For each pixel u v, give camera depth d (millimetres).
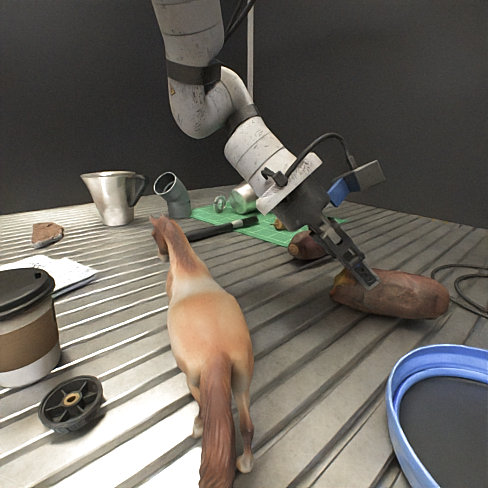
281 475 181
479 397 231
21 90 788
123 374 263
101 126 957
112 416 221
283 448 198
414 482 167
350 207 945
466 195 730
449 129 725
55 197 931
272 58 1153
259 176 339
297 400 237
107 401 234
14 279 241
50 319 251
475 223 729
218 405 125
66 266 452
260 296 401
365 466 185
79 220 786
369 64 848
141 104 1019
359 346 301
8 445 194
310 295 403
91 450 195
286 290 421
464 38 649
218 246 591
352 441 202
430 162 782
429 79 732
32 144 845
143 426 220
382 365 274
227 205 957
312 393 244
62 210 905
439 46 694
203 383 137
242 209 817
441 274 465
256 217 736
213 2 253
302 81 1063
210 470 122
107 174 770
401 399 232
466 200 733
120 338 312
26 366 237
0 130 785
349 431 221
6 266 464
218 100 331
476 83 654
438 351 257
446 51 685
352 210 915
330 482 176
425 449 192
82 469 182
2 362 222
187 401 245
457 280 432
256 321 345
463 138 705
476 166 697
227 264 505
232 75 337
